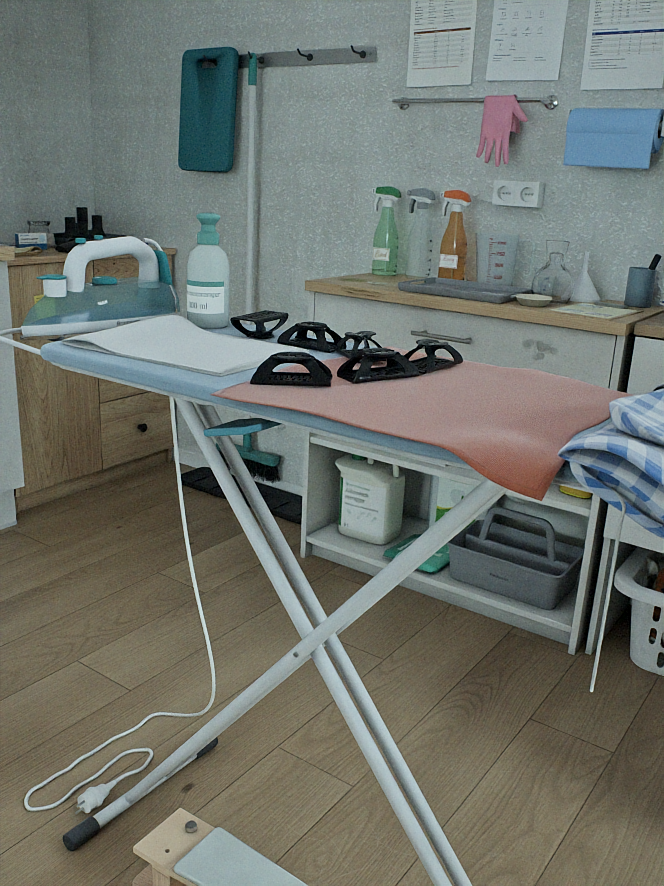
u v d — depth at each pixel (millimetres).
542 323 1914
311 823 1504
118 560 2487
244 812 1523
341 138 2560
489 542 2318
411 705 1862
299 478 2996
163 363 1052
